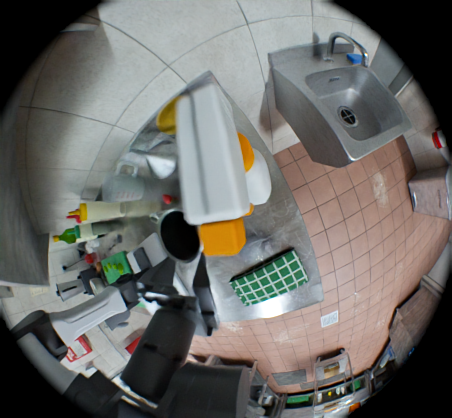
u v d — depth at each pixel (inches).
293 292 9.43
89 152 10.25
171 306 4.86
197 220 2.12
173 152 12.31
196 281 5.75
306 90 7.78
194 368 2.44
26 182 4.52
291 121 15.09
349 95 8.45
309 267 8.86
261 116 18.71
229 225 2.00
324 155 11.76
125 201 17.20
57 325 2.45
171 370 2.53
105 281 25.64
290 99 11.09
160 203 14.16
